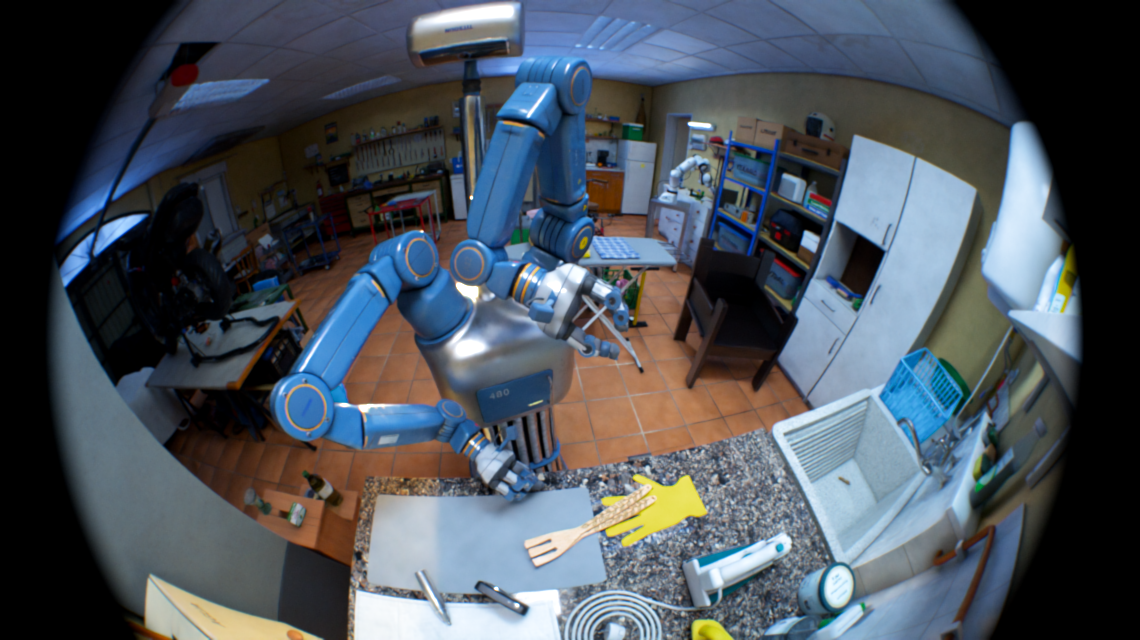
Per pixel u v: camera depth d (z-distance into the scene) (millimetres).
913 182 672
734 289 2075
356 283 407
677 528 536
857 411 787
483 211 369
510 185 353
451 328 594
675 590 429
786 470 615
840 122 1260
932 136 496
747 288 2050
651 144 4445
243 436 1365
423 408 525
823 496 755
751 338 1807
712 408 1873
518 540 518
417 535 499
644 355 2280
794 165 1960
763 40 1120
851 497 716
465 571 455
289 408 276
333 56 1253
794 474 606
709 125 2950
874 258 1351
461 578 442
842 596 265
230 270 2457
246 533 347
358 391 1877
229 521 306
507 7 262
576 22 1583
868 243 1380
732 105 2494
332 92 2281
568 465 1567
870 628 134
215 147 1500
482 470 515
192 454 1040
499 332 619
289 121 2675
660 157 4602
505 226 384
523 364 636
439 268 565
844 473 806
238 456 1226
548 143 420
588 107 4393
